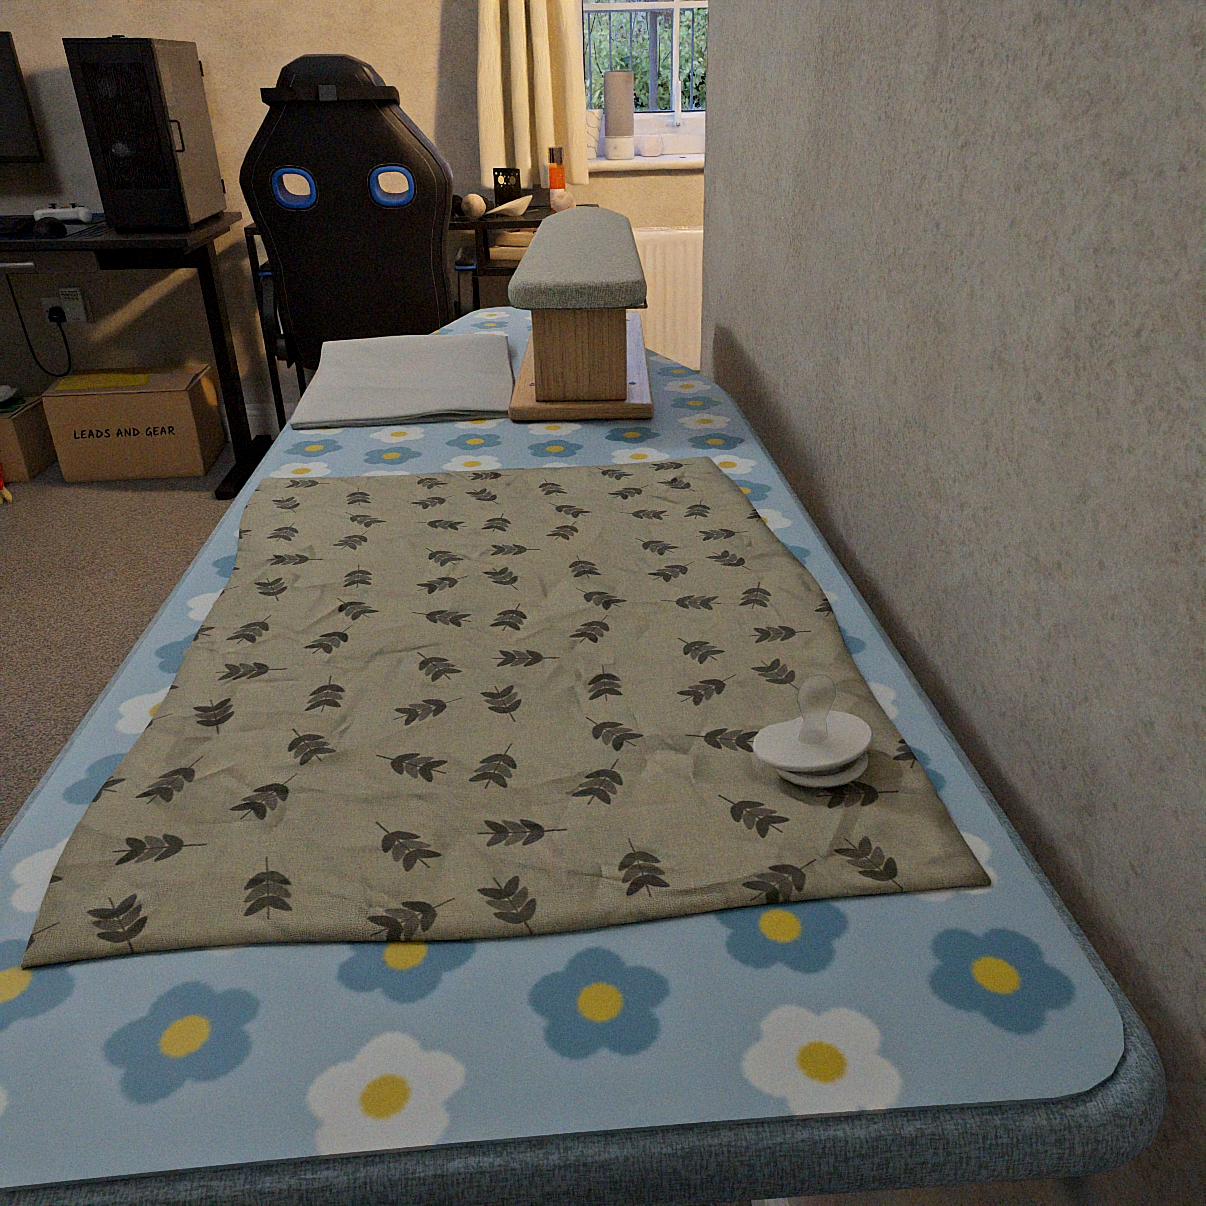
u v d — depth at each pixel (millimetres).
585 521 613
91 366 3495
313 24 3108
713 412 806
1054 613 418
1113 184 363
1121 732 374
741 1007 294
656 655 470
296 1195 255
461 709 433
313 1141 261
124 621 2432
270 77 3160
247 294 3427
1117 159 360
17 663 2268
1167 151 333
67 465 3255
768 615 500
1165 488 341
